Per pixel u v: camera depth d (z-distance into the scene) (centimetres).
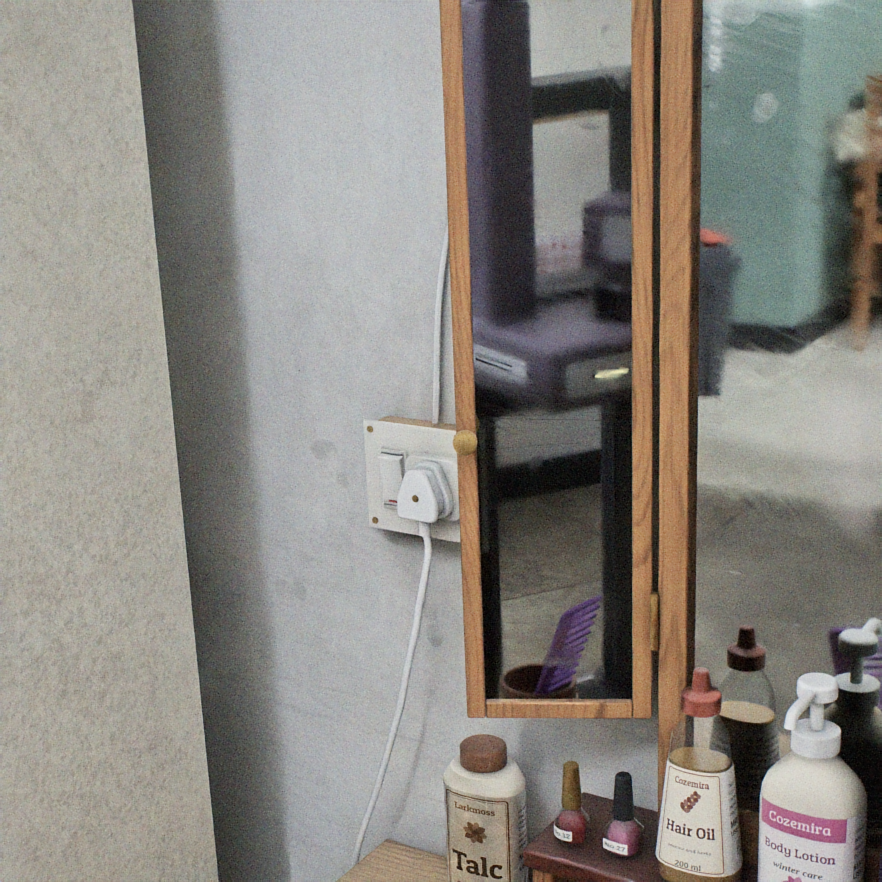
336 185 129.3
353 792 148.8
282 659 149.0
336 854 152.6
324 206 130.7
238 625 151.0
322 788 151.0
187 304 142.6
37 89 109.3
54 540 116.9
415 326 129.0
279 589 146.5
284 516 143.5
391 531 136.8
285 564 145.2
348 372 134.3
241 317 139.4
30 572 115.4
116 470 121.1
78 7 111.3
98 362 117.9
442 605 136.0
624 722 128.7
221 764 158.3
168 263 142.5
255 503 145.0
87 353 116.9
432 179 123.9
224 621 152.0
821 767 108.0
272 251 135.2
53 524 116.6
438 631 137.1
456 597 134.8
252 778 156.3
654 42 110.2
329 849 153.0
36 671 117.3
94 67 113.3
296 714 150.1
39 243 111.5
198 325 142.6
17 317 110.8
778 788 109.5
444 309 126.8
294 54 127.9
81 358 116.4
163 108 137.4
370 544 138.6
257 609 148.9
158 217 141.5
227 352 141.6
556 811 135.5
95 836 125.2
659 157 112.5
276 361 138.6
